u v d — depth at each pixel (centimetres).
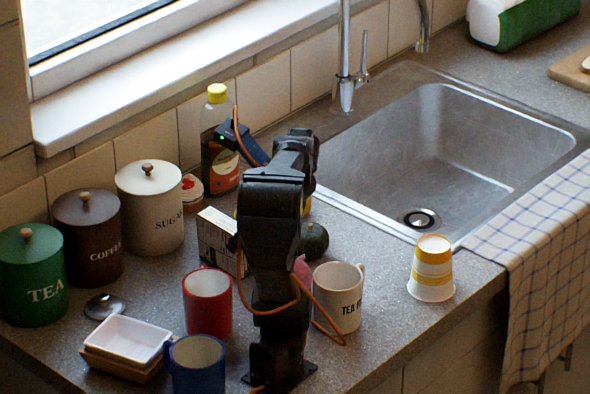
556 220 248.4
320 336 222.4
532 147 281.3
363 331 223.4
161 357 212.5
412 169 295.2
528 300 249.0
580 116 279.9
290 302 198.1
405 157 294.7
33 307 222.0
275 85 272.9
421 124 295.0
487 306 246.6
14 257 218.0
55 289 222.5
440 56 301.3
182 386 203.9
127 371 211.4
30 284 219.5
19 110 225.5
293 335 208.5
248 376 213.7
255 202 182.0
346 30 270.2
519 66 297.4
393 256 240.4
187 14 262.1
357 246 242.8
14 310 222.9
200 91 257.6
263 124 274.7
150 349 216.0
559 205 253.0
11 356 223.8
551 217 249.5
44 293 221.2
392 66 296.7
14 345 221.4
